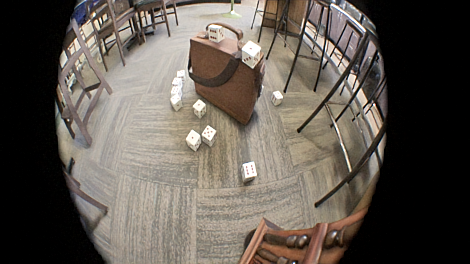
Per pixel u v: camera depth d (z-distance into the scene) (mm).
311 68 1085
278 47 1272
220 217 415
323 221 330
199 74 674
